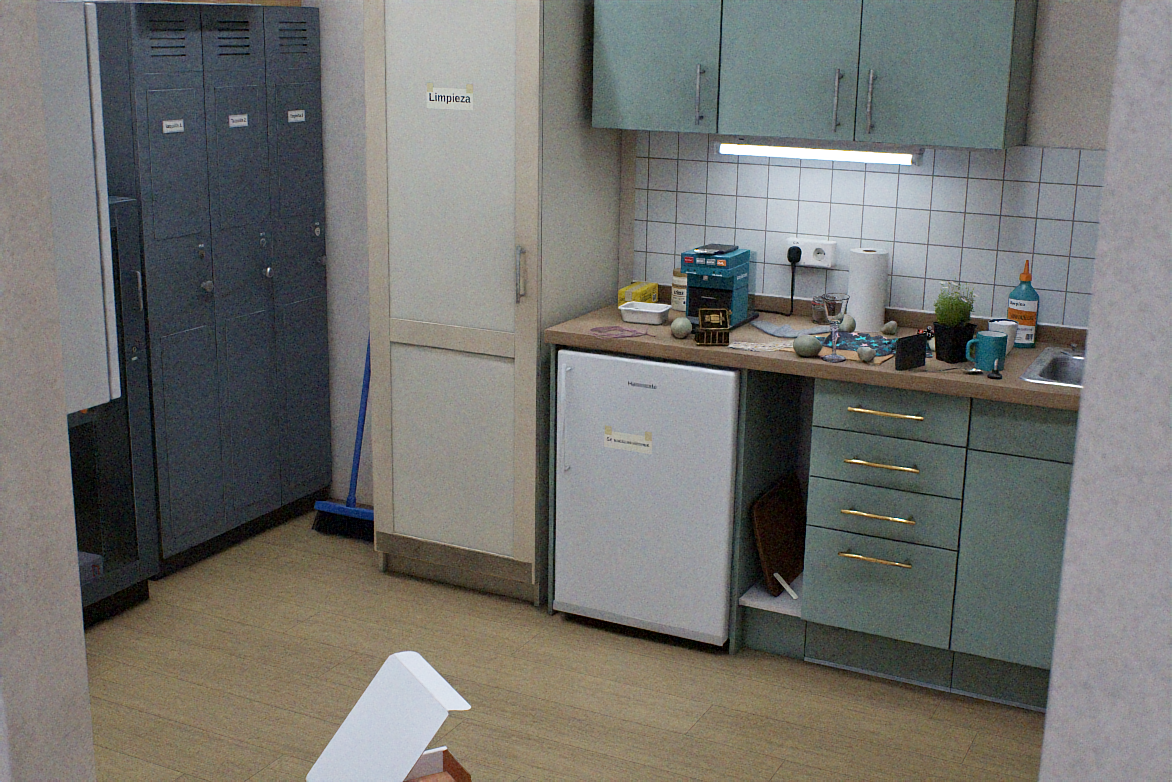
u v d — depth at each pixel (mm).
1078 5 3842
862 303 4148
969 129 3731
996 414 3620
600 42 4153
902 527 3800
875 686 3936
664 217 4522
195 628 4236
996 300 4105
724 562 4023
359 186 5039
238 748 3545
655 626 4170
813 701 3843
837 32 3833
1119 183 896
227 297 4662
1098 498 944
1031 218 4011
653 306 4292
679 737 3638
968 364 3784
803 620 4065
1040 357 3861
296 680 3915
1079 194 3938
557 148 4160
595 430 4119
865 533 3852
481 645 4155
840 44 3836
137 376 4224
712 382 3917
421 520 4545
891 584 3850
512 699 3828
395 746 3088
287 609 4384
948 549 3761
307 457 5157
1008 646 3738
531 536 4360
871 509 3829
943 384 3627
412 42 4179
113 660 4015
